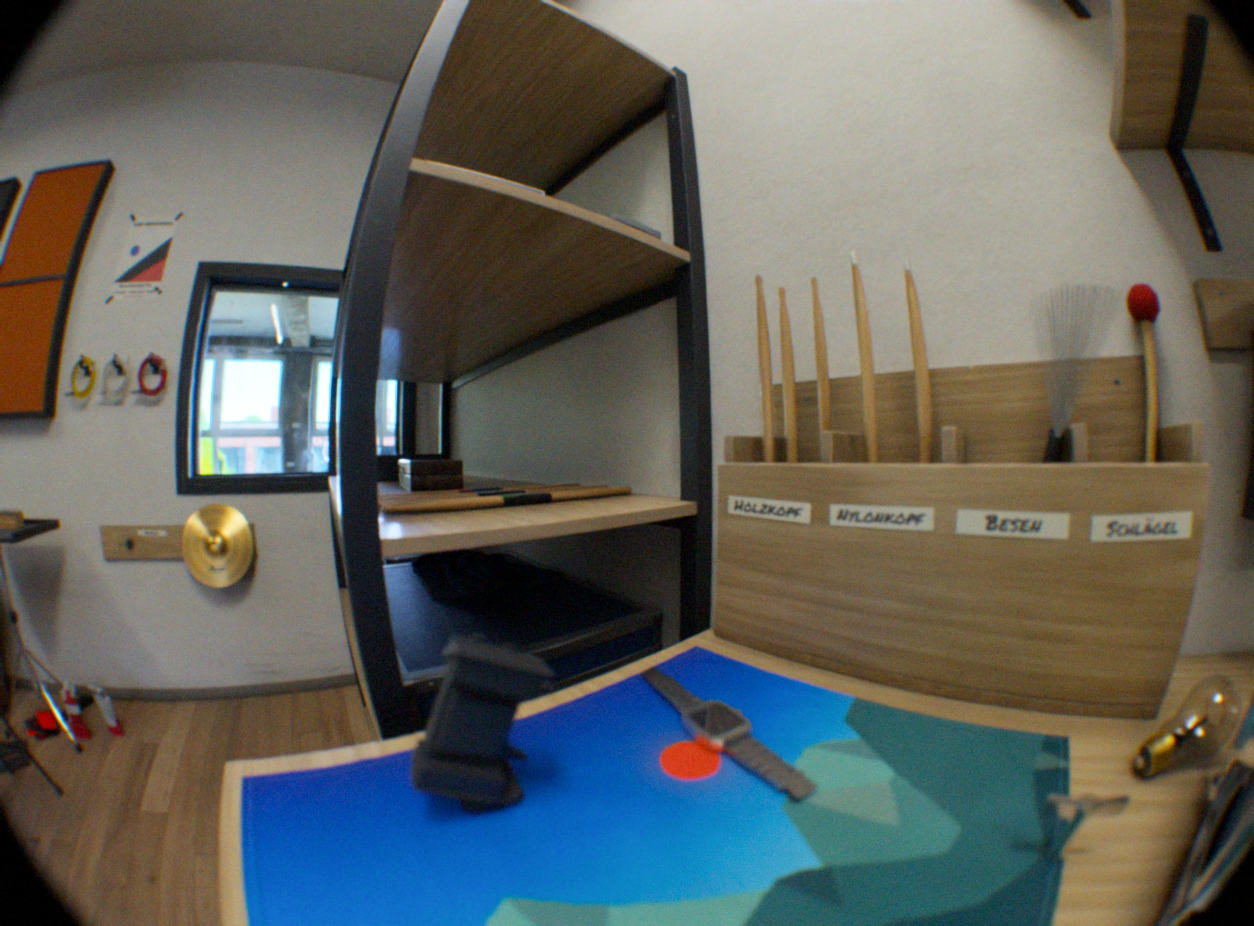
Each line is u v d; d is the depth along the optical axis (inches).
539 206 16.93
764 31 18.98
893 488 12.12
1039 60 7.32
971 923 2.27
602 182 32.76
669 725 11.08
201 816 17.71
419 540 13.68
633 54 21.26
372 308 12.38
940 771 6.83
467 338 38.29
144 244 32.51
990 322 13.02
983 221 12.47
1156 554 5.22
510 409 45.21
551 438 38.47
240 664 46.44
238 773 5.42
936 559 10.90
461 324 33.78
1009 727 7.38
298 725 44.03
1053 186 9.46
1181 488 4.67
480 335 37.63
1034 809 4.13
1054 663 7.38
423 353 42.59
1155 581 5.12
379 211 12.14
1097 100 5.89
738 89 21.43
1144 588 5.40
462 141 29.51
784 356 18.77
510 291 27.31
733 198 22.73
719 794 7.88
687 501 24.07
